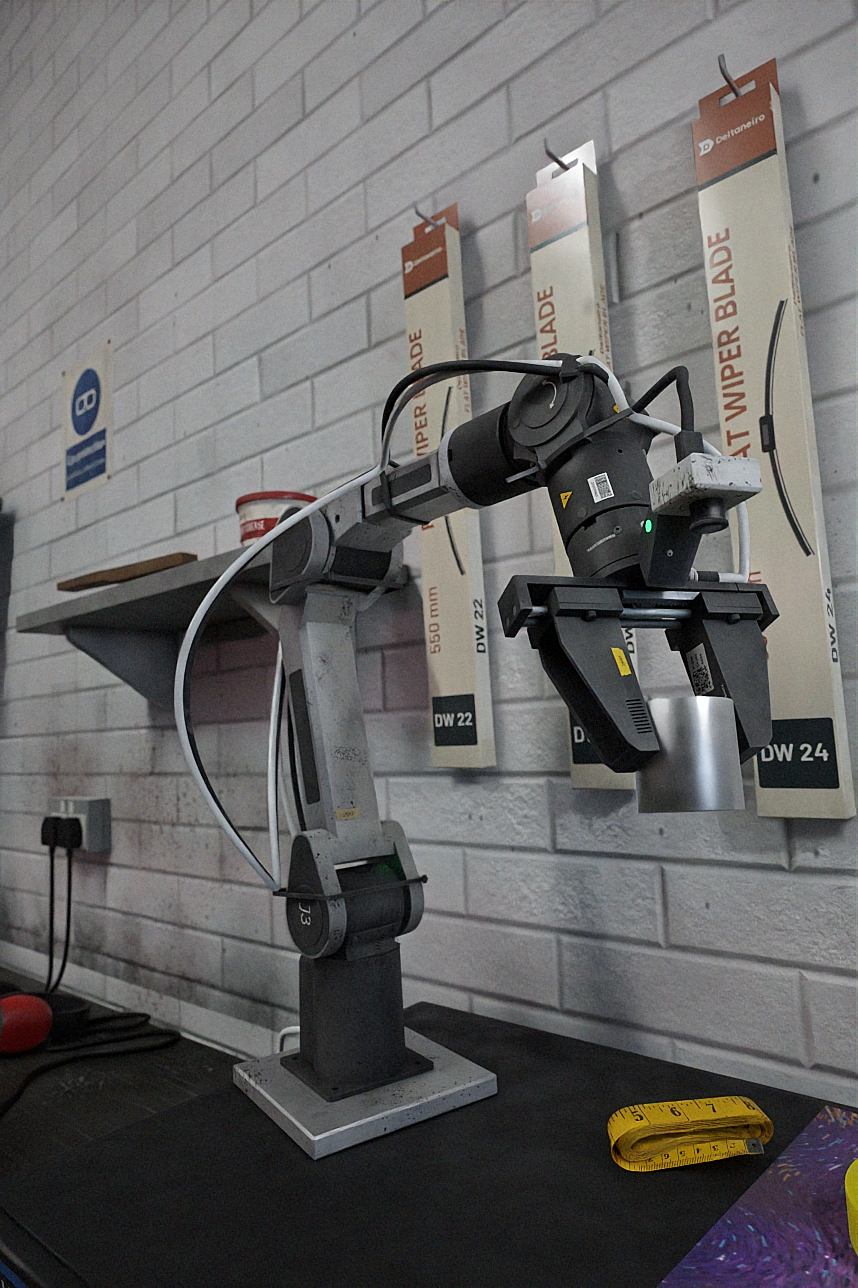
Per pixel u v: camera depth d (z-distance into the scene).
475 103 0.905
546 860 0.792
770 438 0.636
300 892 0.604
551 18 0.842
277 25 1.164
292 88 1.132
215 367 1.223
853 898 0.612
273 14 1.172
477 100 0.904
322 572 0.634
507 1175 0.487
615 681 0.373
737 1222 0.426
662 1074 0.617
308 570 0.621
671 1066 0.631
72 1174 0.510
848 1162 0.479
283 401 1.108
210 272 1.246
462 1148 0.521
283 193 1.133
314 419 1.062
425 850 0.896
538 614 0.392
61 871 1.467
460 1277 0.398
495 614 0.849
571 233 0.761
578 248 0.756
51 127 1.673
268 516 0.891
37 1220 0.462
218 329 1.223
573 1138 0.527
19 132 1.786
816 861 0.630
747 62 0.701
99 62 1.541
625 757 0.365
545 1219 0.442
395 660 0.941
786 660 0.624
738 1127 0.516
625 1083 0.605
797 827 0.641
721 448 0.698
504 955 0.819
